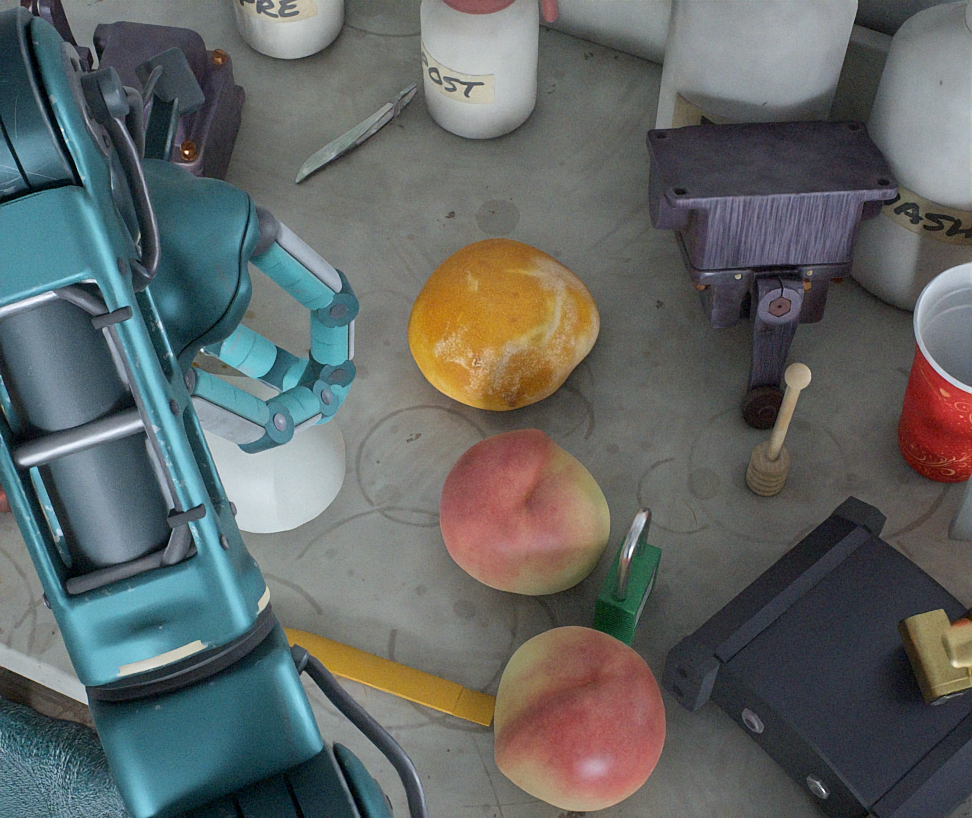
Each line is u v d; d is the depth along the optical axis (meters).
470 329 0.851
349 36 1.027
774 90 0.842
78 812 0.862
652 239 0.946
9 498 0.510
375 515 0.855
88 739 0.862
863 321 0.916
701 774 0.783
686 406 0.888
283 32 0.992
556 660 0.738
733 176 0.821
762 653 0.761
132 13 1.038
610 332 0.913
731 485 0.863
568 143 0.982
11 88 0.479
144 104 0.651
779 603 0.776
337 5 1.003
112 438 0.511
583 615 0.826
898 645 0.757
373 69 1.013
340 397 0.708
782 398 0.865
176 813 0.514
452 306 0.858
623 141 0.983
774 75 0.832
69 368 0.507
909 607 0.767
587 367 0.901
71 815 0.868
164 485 0.525
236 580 0.525
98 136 0.505
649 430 0.881
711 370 0.900
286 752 0.521
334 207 0.959
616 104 0.998
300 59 1.018
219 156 0.952
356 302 0.678
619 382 0.896
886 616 0.765
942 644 0.726
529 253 0.877
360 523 0.853
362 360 0.904
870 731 0.738
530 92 0.970
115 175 0.545
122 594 0.514
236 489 0.791
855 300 0.923
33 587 0.835
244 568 0.539
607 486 0.863
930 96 0.786
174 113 0.669
